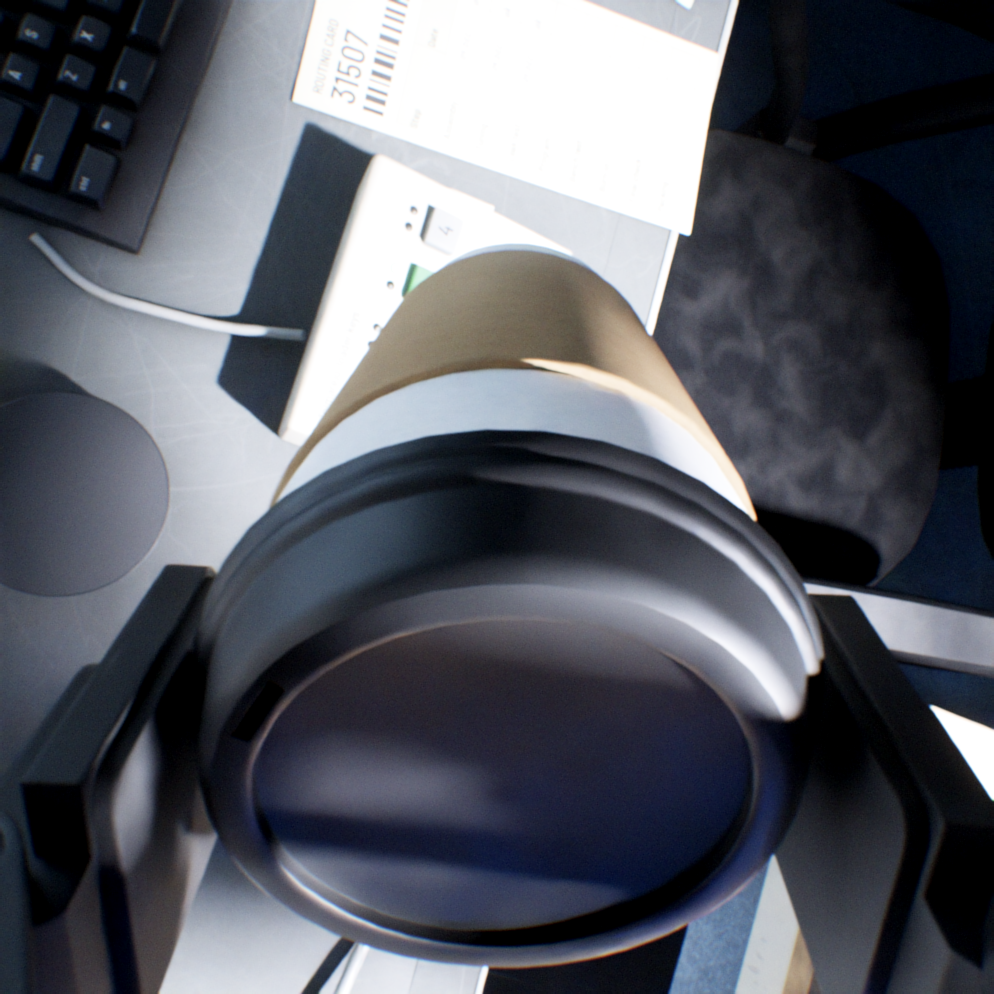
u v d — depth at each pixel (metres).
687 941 1.379
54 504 0.368
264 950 0.405
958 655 0.711
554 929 0.105
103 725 0.085
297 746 0.088
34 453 0.368
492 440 0.085
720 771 0.091
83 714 0.086
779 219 0.981
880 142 0.983
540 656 0.083
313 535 0.085
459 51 0.471
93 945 0.083
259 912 0.406
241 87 0.436
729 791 0.093
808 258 0.989
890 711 0.092
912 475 1.000
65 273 0.401
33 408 0.369
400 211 0.415
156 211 0.420
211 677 0.089
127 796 0.084
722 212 0.960
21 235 0.402
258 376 0.427
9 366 0.396
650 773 0.091
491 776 0.091
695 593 0.079
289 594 0.082
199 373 0.419
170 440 0.412
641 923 0.101
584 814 0.095
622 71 0.498
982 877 0.081
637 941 0.103
